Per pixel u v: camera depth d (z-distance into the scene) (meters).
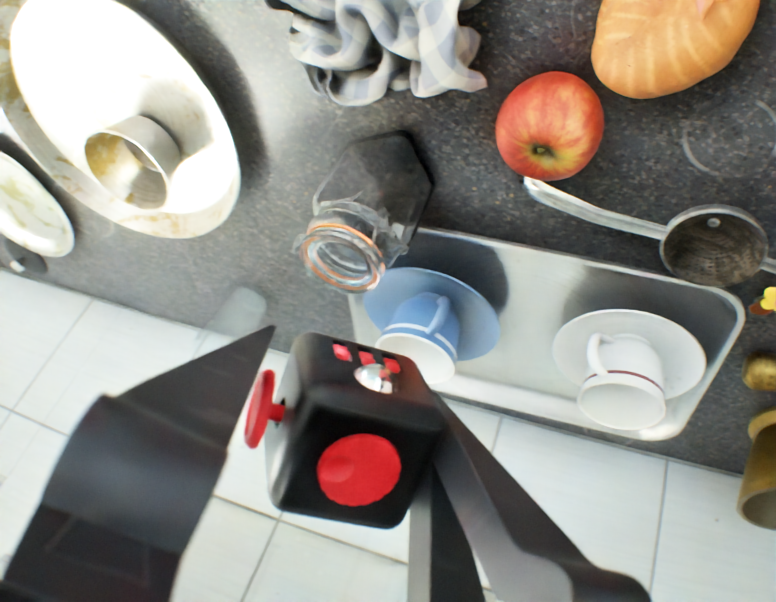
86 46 0.507
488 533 0.115
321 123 0.491
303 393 0.125
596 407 0.545
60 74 0.545
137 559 0.071
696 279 0.439
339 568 0.630
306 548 0.645
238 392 0.110
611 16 0.320
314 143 0.510
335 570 0.629
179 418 0.094
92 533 0.070
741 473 0.654
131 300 0.846
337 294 0.661
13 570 0.061
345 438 0.127
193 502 0.074
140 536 0.073
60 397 0.779
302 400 0.125
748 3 0.284
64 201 0.714
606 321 0.528
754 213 0.409
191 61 0.472
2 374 0.806
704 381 0.528
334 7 0.379
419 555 0.133
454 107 0.437
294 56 0.418
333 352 0.141
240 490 0.690
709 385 0.562
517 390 0.669
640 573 0.603
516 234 0.508
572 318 0.559
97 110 0.567
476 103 0.428
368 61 0.399
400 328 0.548
